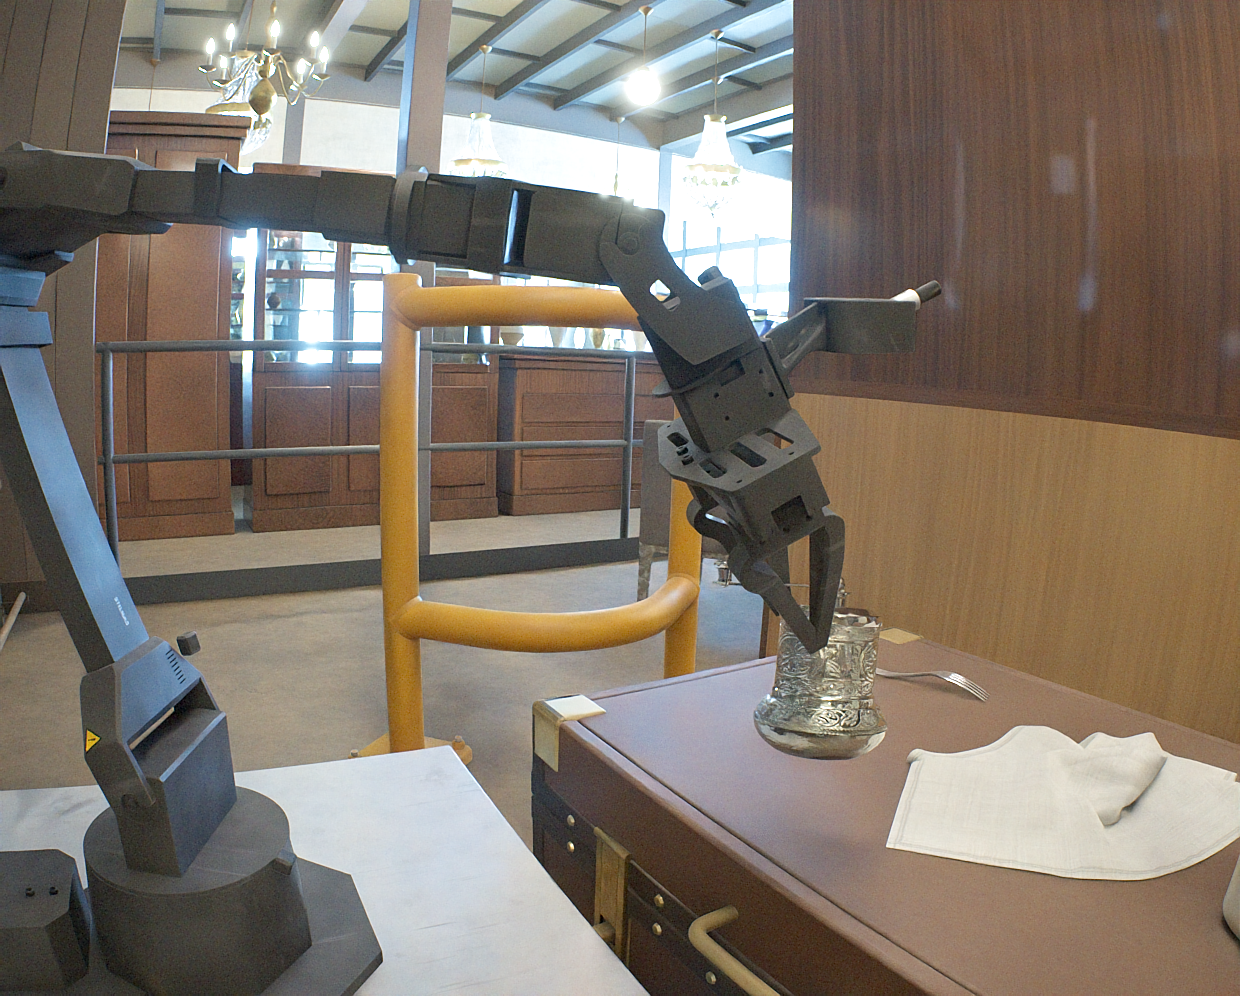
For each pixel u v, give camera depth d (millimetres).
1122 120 950
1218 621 899
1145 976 308
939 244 1259
